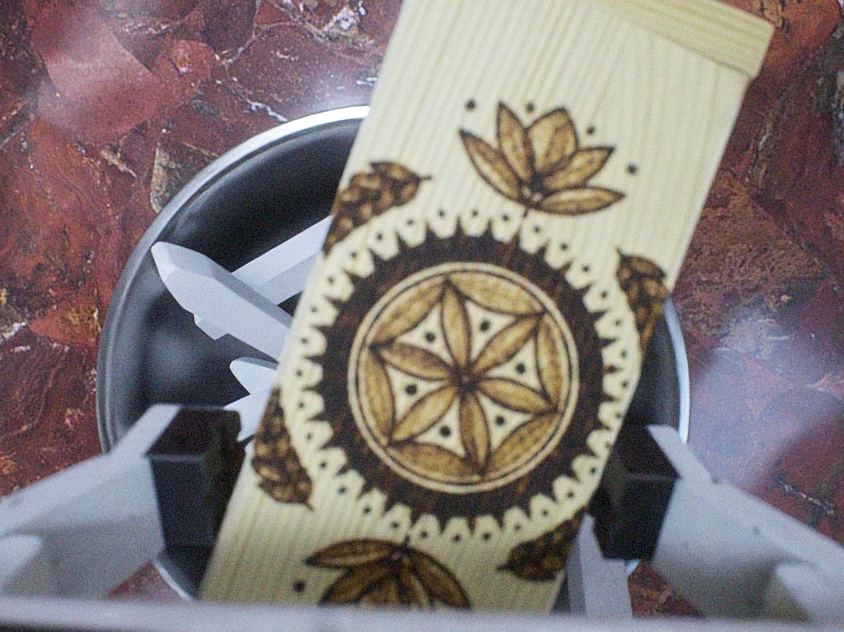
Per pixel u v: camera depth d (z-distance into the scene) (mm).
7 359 270
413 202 83
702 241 252
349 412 85
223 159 174
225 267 224
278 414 84
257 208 213
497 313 85
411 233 83
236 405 208
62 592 71
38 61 256
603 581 166
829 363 255
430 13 81
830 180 248
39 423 272
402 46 81
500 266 85
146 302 191
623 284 87
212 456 83
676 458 85
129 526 79
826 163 247
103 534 75
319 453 85
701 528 78
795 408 257
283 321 211
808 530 70
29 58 256
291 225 230
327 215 233
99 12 253
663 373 182
